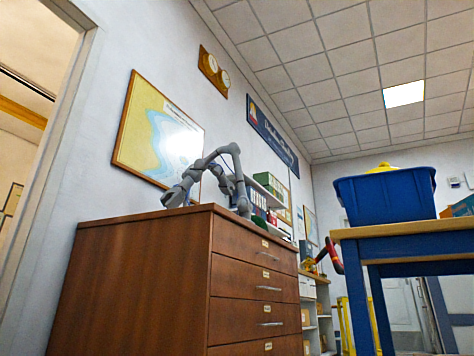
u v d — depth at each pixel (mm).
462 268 1111
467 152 5909
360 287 754
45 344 1378
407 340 5115
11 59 3558
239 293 1418
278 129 5401
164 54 2717
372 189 900
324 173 6845
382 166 1053
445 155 6038
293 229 4901
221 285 1299
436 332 2750
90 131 1839
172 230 1383
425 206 837
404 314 5283
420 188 853
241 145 3806
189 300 1209
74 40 3322
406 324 5211
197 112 3017
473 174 5642
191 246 1310
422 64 4370
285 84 4724
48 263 1463
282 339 1734
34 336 1346
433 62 4336
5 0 2896
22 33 3234
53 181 1555
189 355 1118
